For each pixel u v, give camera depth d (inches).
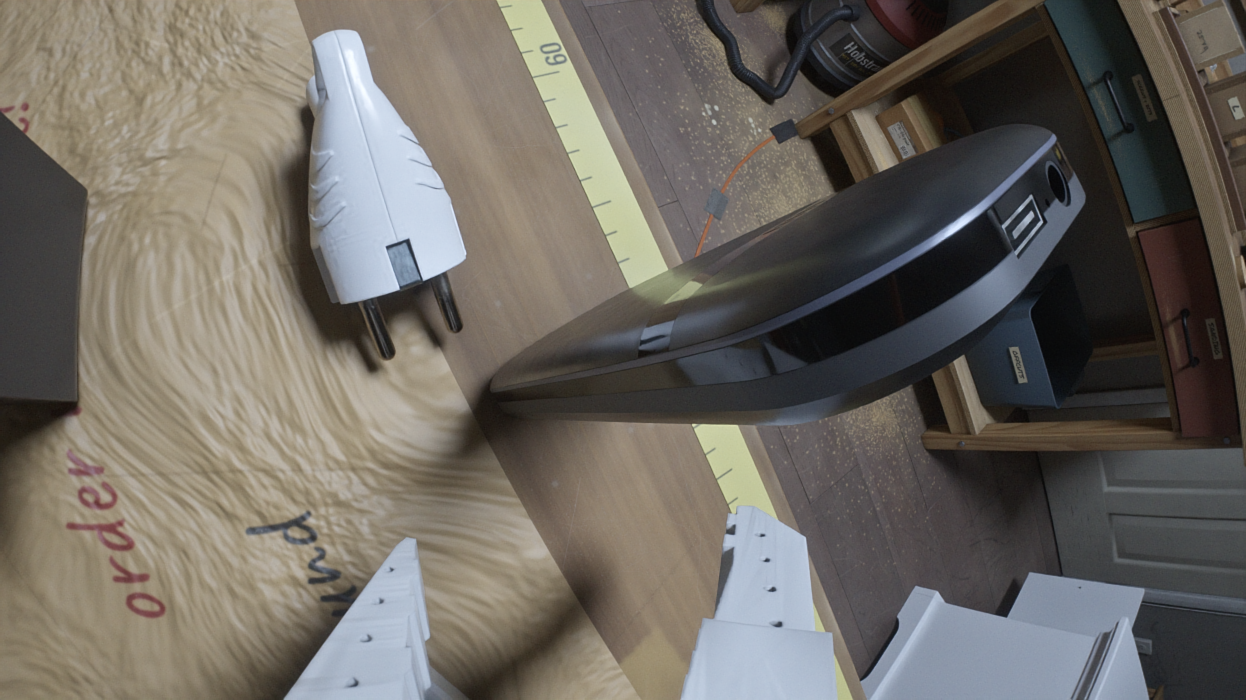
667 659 6.69
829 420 52.73
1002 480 65.75
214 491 4.75
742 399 2.07
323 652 2.73
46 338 3.53
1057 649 38.82
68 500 4.00
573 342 3.69
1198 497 50.43
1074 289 50.31
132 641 4.07
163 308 4.72
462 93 6.45
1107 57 28.89
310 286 5.45
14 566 3.58
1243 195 26.23
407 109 6.13
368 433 5.54
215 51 5.12
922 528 57.39
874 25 47.85
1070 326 52.18
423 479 5.73
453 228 5.07
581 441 6.59
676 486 7.06
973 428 52.23
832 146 58.10
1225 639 49.10
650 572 6.75
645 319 2.71
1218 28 23.31
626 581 6.60
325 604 5.08
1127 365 54.86
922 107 49.41
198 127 5.01
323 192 4.27
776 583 3.63
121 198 4.57
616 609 6.49
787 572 3.77
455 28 6.50
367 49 5.97
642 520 6.80
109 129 4.52
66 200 3.82
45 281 3.52
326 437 5.35
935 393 60.67
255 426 5.03
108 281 4.45
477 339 6.21
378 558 5.40
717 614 3.26
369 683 2.55
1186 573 53.52
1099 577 66.14
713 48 52.62
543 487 6.32
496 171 6.54
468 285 6.24
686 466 7.15
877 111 51.42
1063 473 67.38
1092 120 32.03
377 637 2.94
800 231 2.18
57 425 4.05
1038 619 55.28
